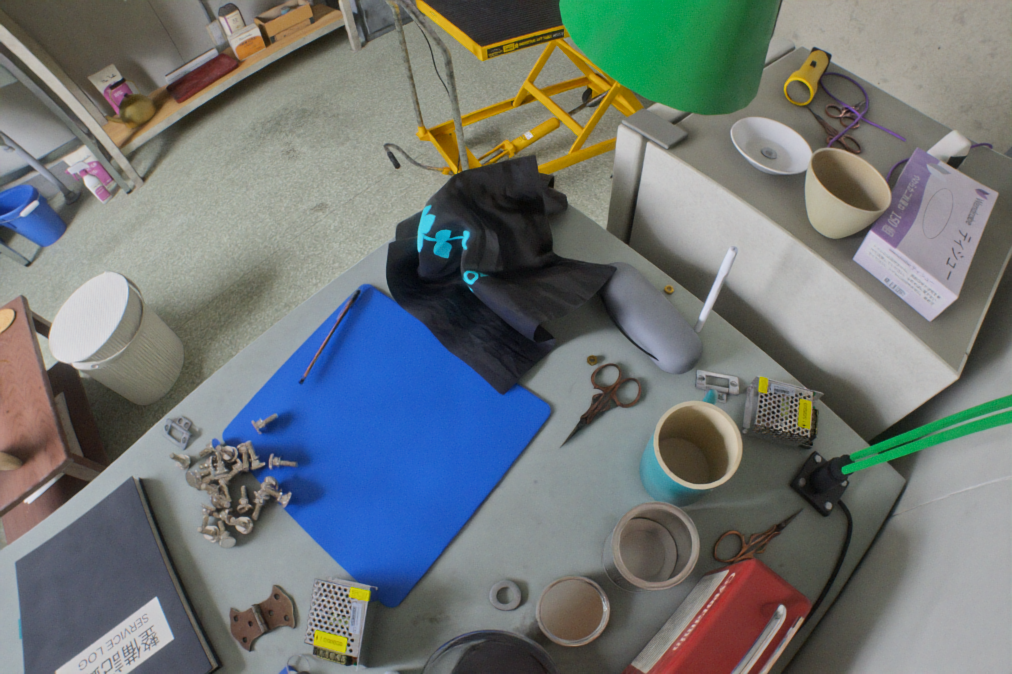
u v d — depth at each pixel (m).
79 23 1.684
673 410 0.441
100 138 1.663
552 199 0.654
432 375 0.567
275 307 1.519
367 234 1.645
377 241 1.627
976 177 0.549
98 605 0.422
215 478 0.497
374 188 1.757
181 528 0.485
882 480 0.476
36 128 1.789
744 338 0.574
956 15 1.080
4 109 1.690
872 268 0.464
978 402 0.438
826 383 0.582
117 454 1.281
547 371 0.566
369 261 0.657
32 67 1.390
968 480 0.358
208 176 1.898
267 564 0.467
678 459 0.505
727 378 0.548
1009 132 1.147
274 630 0.433
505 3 1.213
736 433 0.427
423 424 0.539
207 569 0.462
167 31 1.921
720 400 0.536
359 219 1.683
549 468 0.512
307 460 0.522
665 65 0.253
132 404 1.367
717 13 0.222
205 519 0.481
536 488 0.502
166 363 1.346
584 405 0.544
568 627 0.432
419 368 0.572
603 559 0.455
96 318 1.136
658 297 0.564
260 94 2.203
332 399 0.558
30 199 1.643
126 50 1.849
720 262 0.612
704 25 0.229
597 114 1.495
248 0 2.096
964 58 1.121
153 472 0.518
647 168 0.606
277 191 1.796
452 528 0.483
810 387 0.612
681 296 0.607
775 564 0.446
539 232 0.625
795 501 0.476
